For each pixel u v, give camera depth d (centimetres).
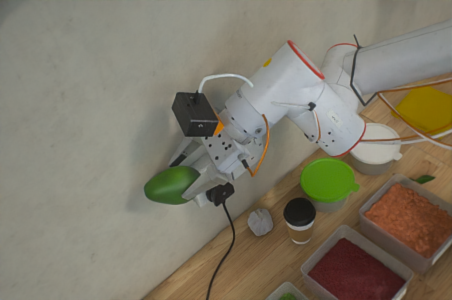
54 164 74.2
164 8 73.1
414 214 107.0
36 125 68.6
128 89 76.4
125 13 69.0
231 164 80.2
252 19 87.1
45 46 63.5
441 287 102.1
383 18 117.6
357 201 117.2
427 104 131.5
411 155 123.4
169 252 107.3
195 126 73.6
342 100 80.4
